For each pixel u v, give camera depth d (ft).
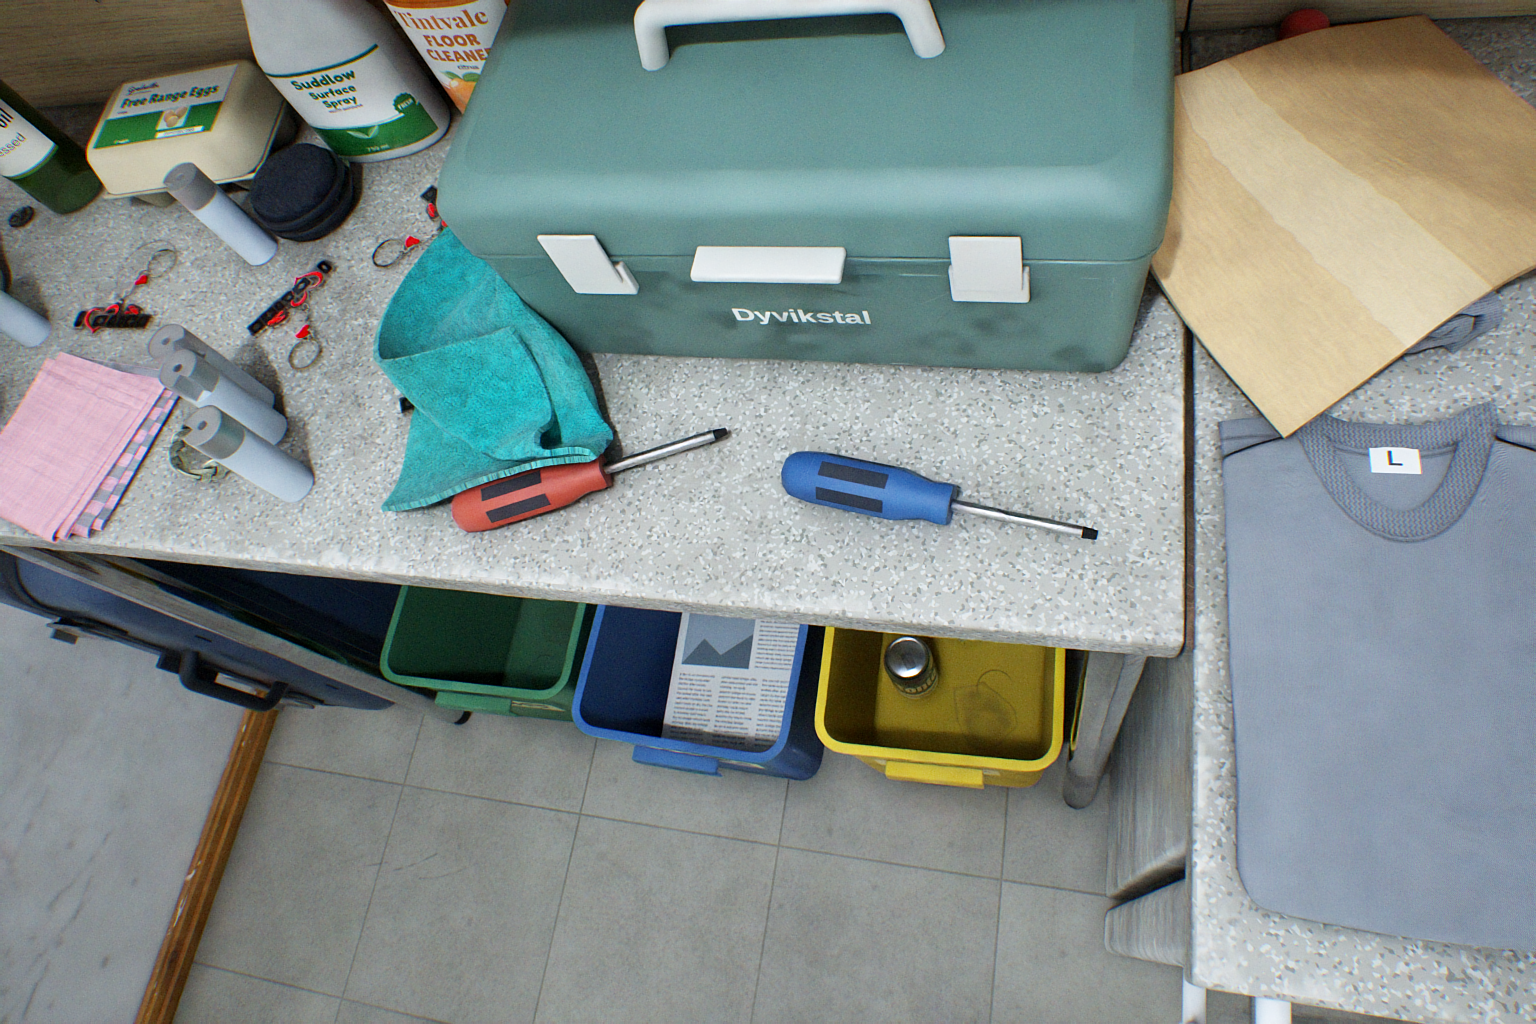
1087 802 4.126
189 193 2.355
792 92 1.661
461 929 4.693
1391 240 1.716
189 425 2.003
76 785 4.327
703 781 4.741
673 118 1.697
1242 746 1.545
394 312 2.306
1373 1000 1.414
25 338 2.639
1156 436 1.853
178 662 4.219
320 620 4.371
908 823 4.456
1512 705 1.501
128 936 4.609
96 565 3.072
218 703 5.073
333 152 2.571
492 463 2.134
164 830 4.783
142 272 2.700
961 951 4.189
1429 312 1.651
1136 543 1.776
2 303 2.554
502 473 2.000
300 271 2.556
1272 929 1.480
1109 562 1.773
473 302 2.159
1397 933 1.412
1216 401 1.855
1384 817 1.474
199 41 2.772
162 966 4.766
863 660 4.432
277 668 4.241
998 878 4.278
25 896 4.119
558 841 4.771
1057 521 1.768
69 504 2.354
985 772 3.944
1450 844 1.445
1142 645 1.715
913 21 1.564
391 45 2.400
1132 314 1.742
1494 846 1.427
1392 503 1.685
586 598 2.031
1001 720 4.540
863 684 4.438
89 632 3.673
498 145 1.767
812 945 4.328
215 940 4.938
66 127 3.085
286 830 5.107
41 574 3.416
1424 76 1.996
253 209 2.546
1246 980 1.460
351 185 2.573
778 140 1.622
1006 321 1.794
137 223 2.796
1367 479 1.711
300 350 2.436
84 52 2.885
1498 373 1.758
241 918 4.957
